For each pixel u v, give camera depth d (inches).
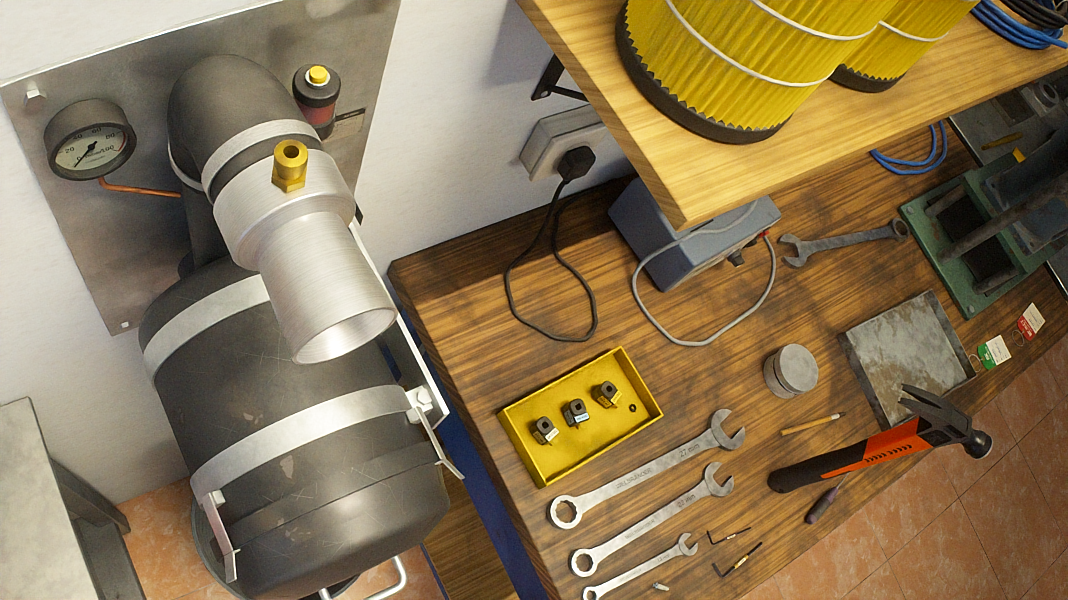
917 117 21.59
